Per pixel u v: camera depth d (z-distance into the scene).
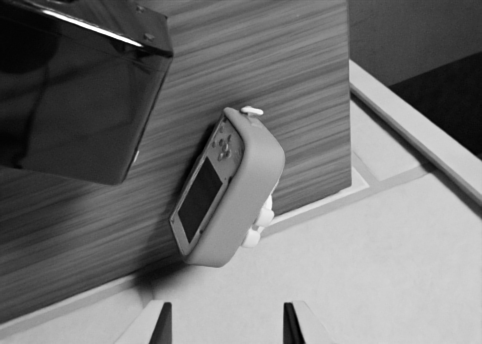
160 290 0.336
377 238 0.330
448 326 0.269
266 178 0.233
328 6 0.251
